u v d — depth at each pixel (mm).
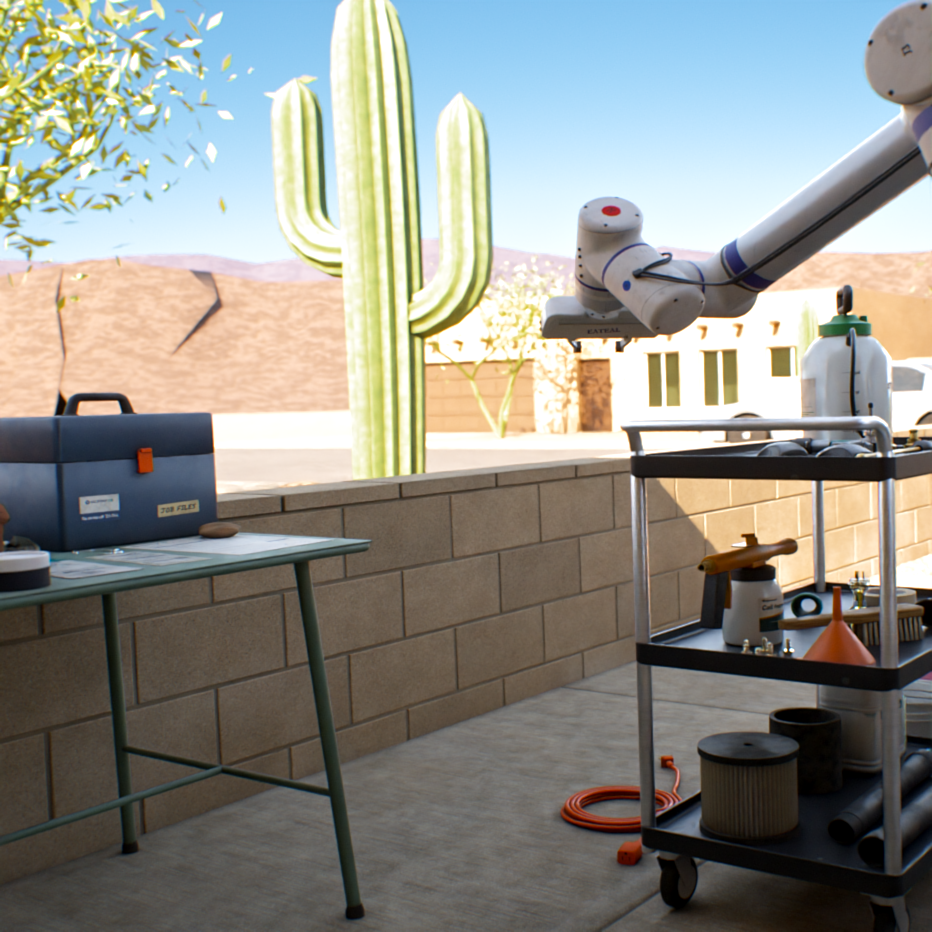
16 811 2362
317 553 2023
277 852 2457
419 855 2421
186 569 1813
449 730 3333
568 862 2364
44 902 2236
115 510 2132
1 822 2338
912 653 2036
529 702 3617
